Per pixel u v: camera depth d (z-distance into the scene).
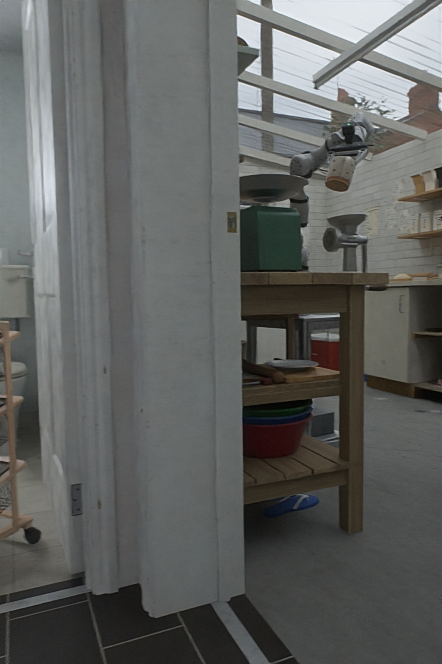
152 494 1.230
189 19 1.189
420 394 3.841
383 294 3.967
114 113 1.300
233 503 1.321
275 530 1.710
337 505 1.904
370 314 4.122
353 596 1.331
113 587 1.365
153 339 1.205
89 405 1.315
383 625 1.213
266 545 1.609
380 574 1.433
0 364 2.667
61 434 1.487
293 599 1.322
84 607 1.302
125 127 1.313
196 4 1.193
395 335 3.864
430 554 1.538
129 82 1.186
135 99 1.165
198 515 1.283
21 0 2.473
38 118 1.675
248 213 1.502
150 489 1.233
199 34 1.201
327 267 5.659
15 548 1.615
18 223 3.056
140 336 1.224
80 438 1.359
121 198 1.321
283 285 1.527
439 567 1.465
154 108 1.170
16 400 1.578
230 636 1.183
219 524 1.295
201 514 1.286
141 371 1.231
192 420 1.259
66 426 1.408
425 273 3.989
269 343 4.700
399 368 3.840
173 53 1.179
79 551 1.446
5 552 1.591
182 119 1.198
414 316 3.753
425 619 1.233
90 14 1.245
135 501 1.390
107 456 1.335
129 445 1.373
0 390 2.444
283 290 1.527
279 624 1.223
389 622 1.224
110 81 1.290
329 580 1.407
